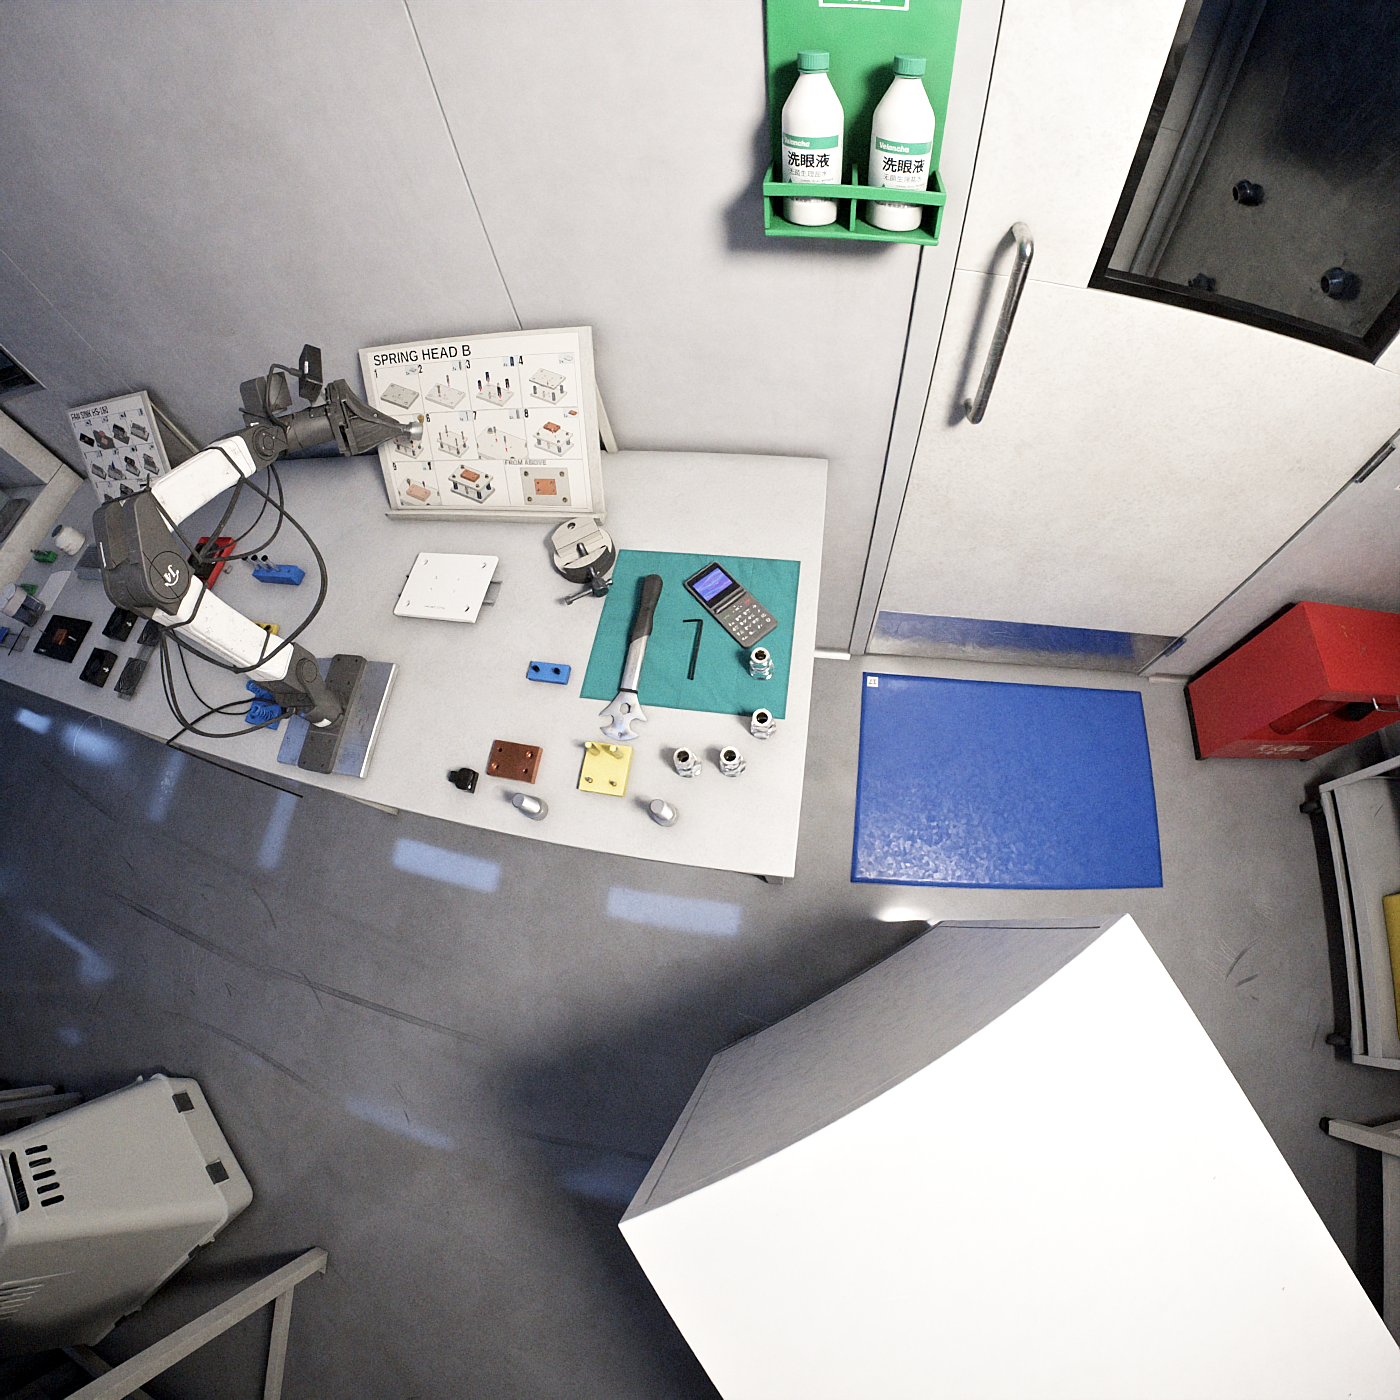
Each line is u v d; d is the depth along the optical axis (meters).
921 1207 0.397
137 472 1.003
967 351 0.782
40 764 1.542
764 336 0.808
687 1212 0.402
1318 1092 0.985
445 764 0.762
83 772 1.532
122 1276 0.606
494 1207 0.991
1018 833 1.431
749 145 0.558
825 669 1.688
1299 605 1.115
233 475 0.572
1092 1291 0.333
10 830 1.391
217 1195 0.825
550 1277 0.908
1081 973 0.497
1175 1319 0.304
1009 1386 0.293
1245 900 1.278
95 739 1.604
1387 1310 0.561
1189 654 1.486
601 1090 1.155
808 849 1.445
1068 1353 0.303
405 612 0.867
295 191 0.579
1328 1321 0.267
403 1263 0.890
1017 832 1.432
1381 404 0.661
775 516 0.951
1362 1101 0.943
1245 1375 0.258
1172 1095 0.422
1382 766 1.074
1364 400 0.667
